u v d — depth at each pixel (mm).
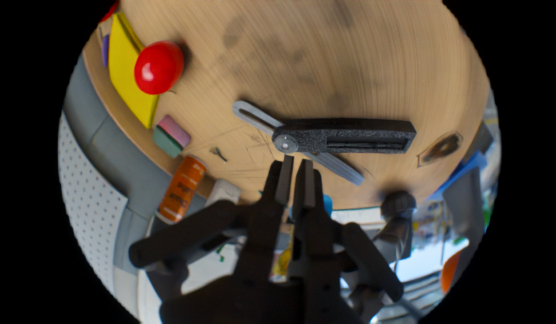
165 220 159
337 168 149
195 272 220
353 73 72
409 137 76
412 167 120
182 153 266
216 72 95
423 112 66
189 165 235
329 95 92
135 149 184
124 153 155
